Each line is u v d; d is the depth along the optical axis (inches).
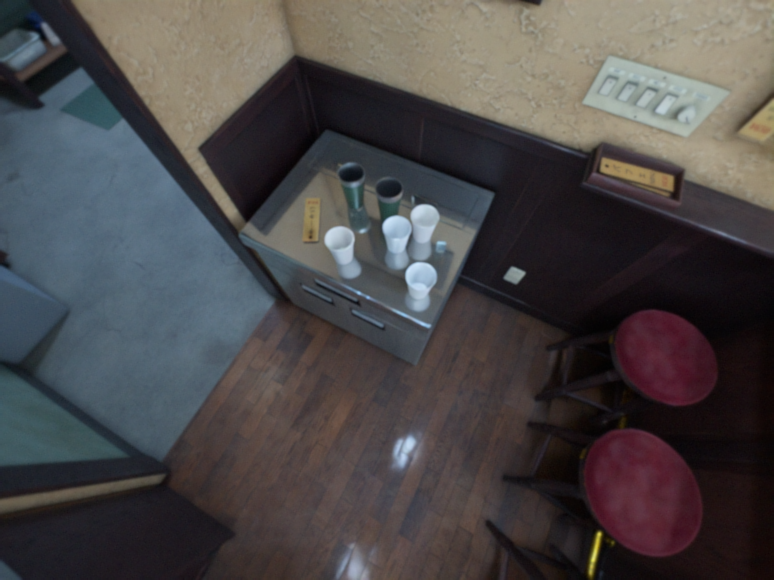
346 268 43.01
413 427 64.22
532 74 33.69
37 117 100.80
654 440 38.47
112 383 67.59
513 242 56.12
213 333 72.05
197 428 64.10
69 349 70.53
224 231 51.00
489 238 58.42
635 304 54.69
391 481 60.42
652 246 43.73
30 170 91.75
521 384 67.56
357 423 64.52
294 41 43.69
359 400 66.30
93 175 90.86
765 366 41.28
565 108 34.92
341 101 48.22
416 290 37.83
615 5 26.49
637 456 37.46
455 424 64.44
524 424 64.41
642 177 33.85
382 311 45.81
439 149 47.16
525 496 59.39
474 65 35.64
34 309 67.62
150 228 83.47
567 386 56.12
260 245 44.65
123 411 65.35
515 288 67.77
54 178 90.48
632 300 54.23
